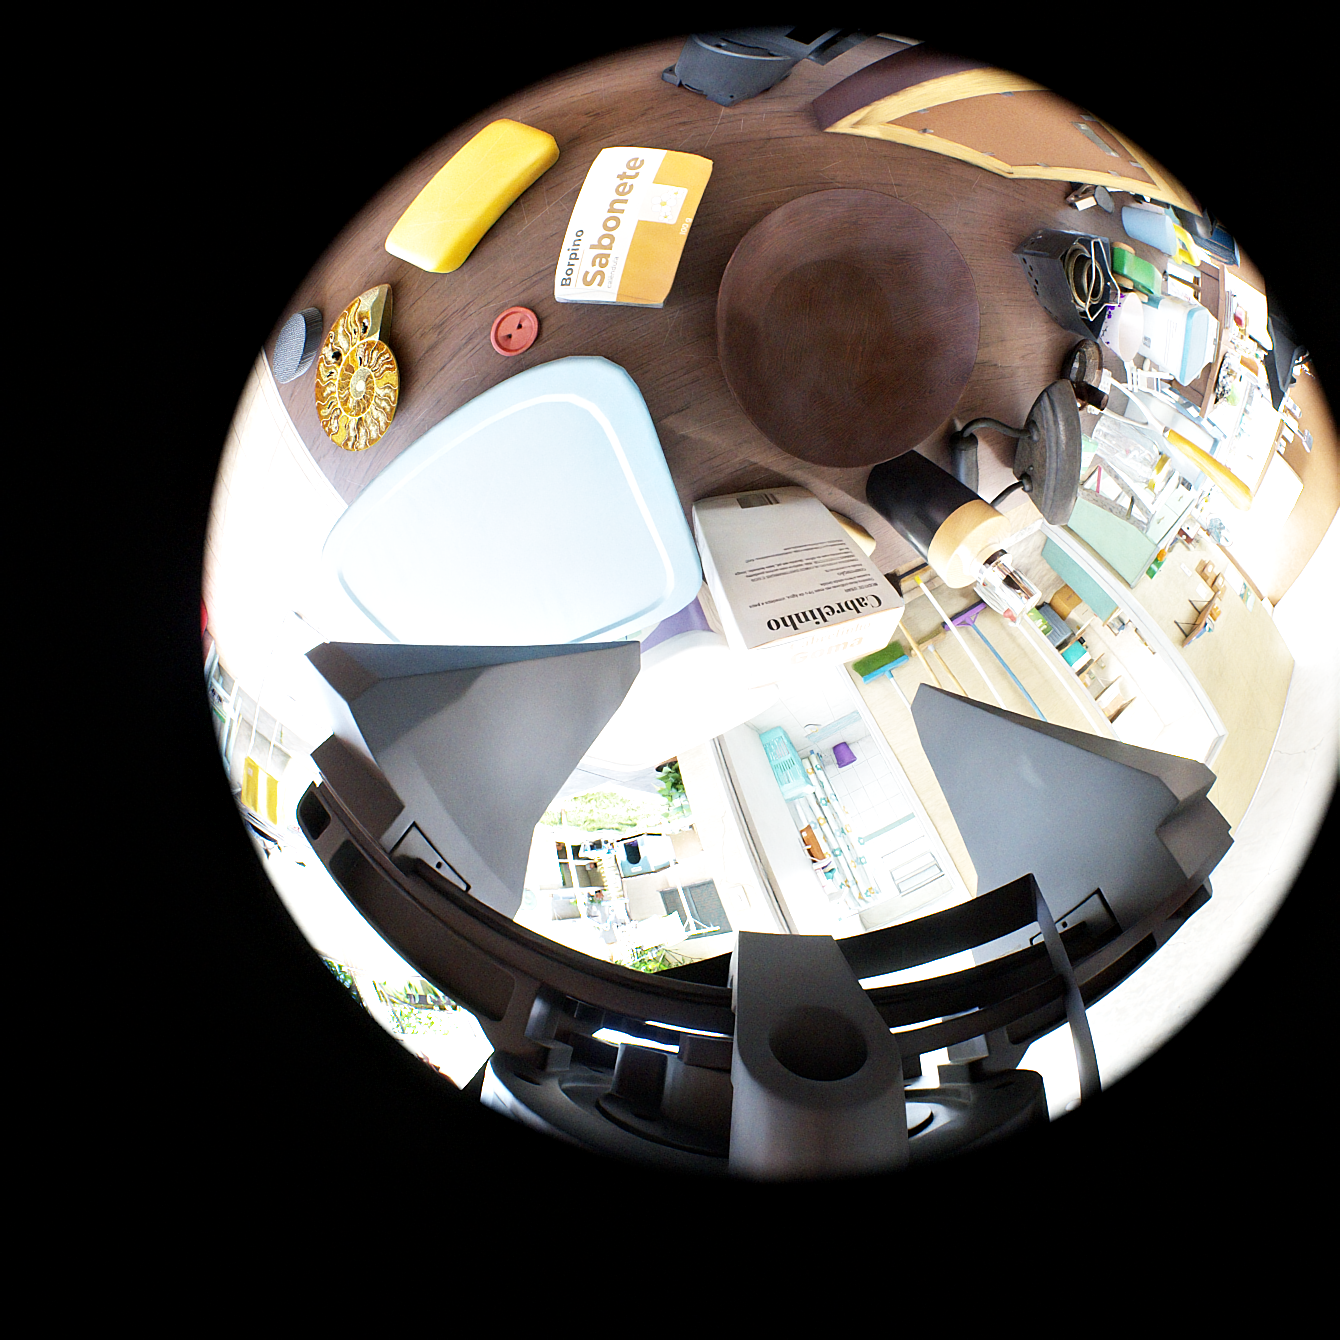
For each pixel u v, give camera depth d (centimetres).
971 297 13.8
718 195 9.2
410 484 7.0
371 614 8.6
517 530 10.7
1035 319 19.5
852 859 272.0
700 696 24.5
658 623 22.4
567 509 11.2
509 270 8.0
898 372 20.5
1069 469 24.0
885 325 18.3
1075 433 21.4
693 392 18.4
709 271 12.9
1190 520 129.3
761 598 17.4
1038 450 25.9
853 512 30.9
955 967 121.3
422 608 10.3
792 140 6.5
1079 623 324.3
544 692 5.4
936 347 18.3
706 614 23.7
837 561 19.9
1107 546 161.5
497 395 7.0
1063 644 338.7
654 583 15.6
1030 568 257.7
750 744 230.7
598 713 7.4
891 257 13.3
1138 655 262.5
